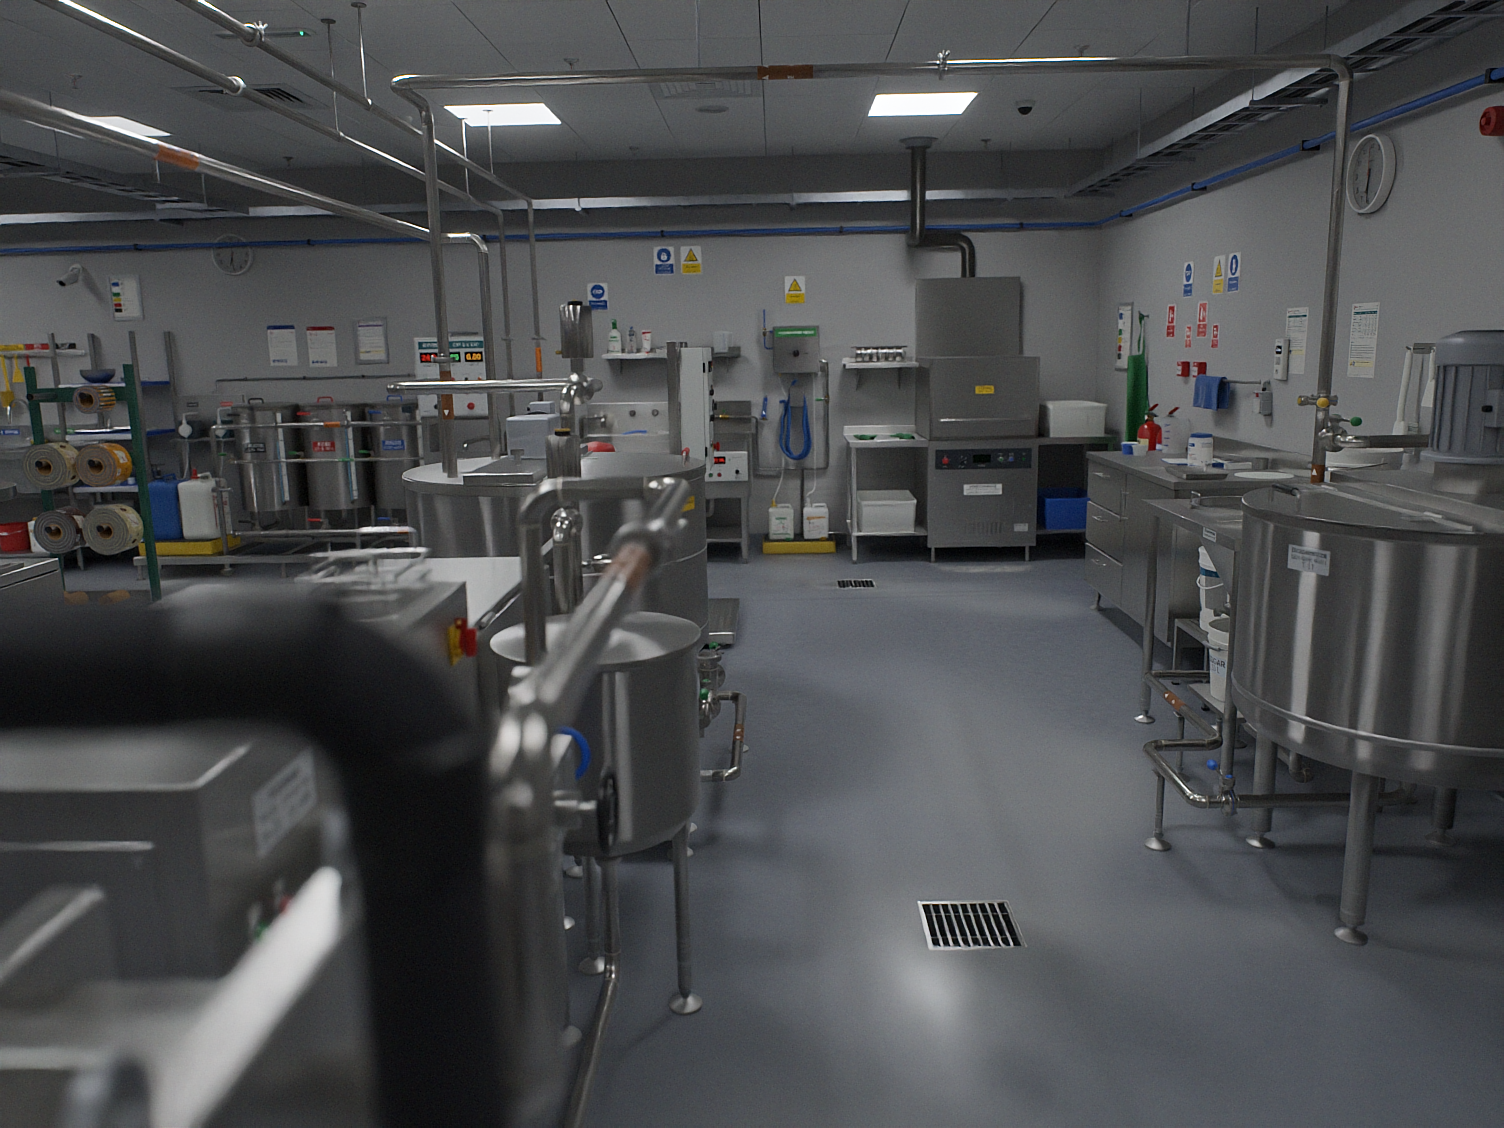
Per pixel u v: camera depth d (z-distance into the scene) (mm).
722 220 8101
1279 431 5263
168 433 8426
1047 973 2715
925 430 7758
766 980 2712
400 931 450
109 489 8035
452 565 3085
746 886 3187
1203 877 3180
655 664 2296
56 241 8210
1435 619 2539
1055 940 2864
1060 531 7728
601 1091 2316
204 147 7186
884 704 4767
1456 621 2520
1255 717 2958
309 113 6253
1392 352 4279
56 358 7875
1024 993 2634
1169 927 2914
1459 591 2507
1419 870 3189
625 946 2880
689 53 5159
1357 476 3204
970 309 8091
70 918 743
